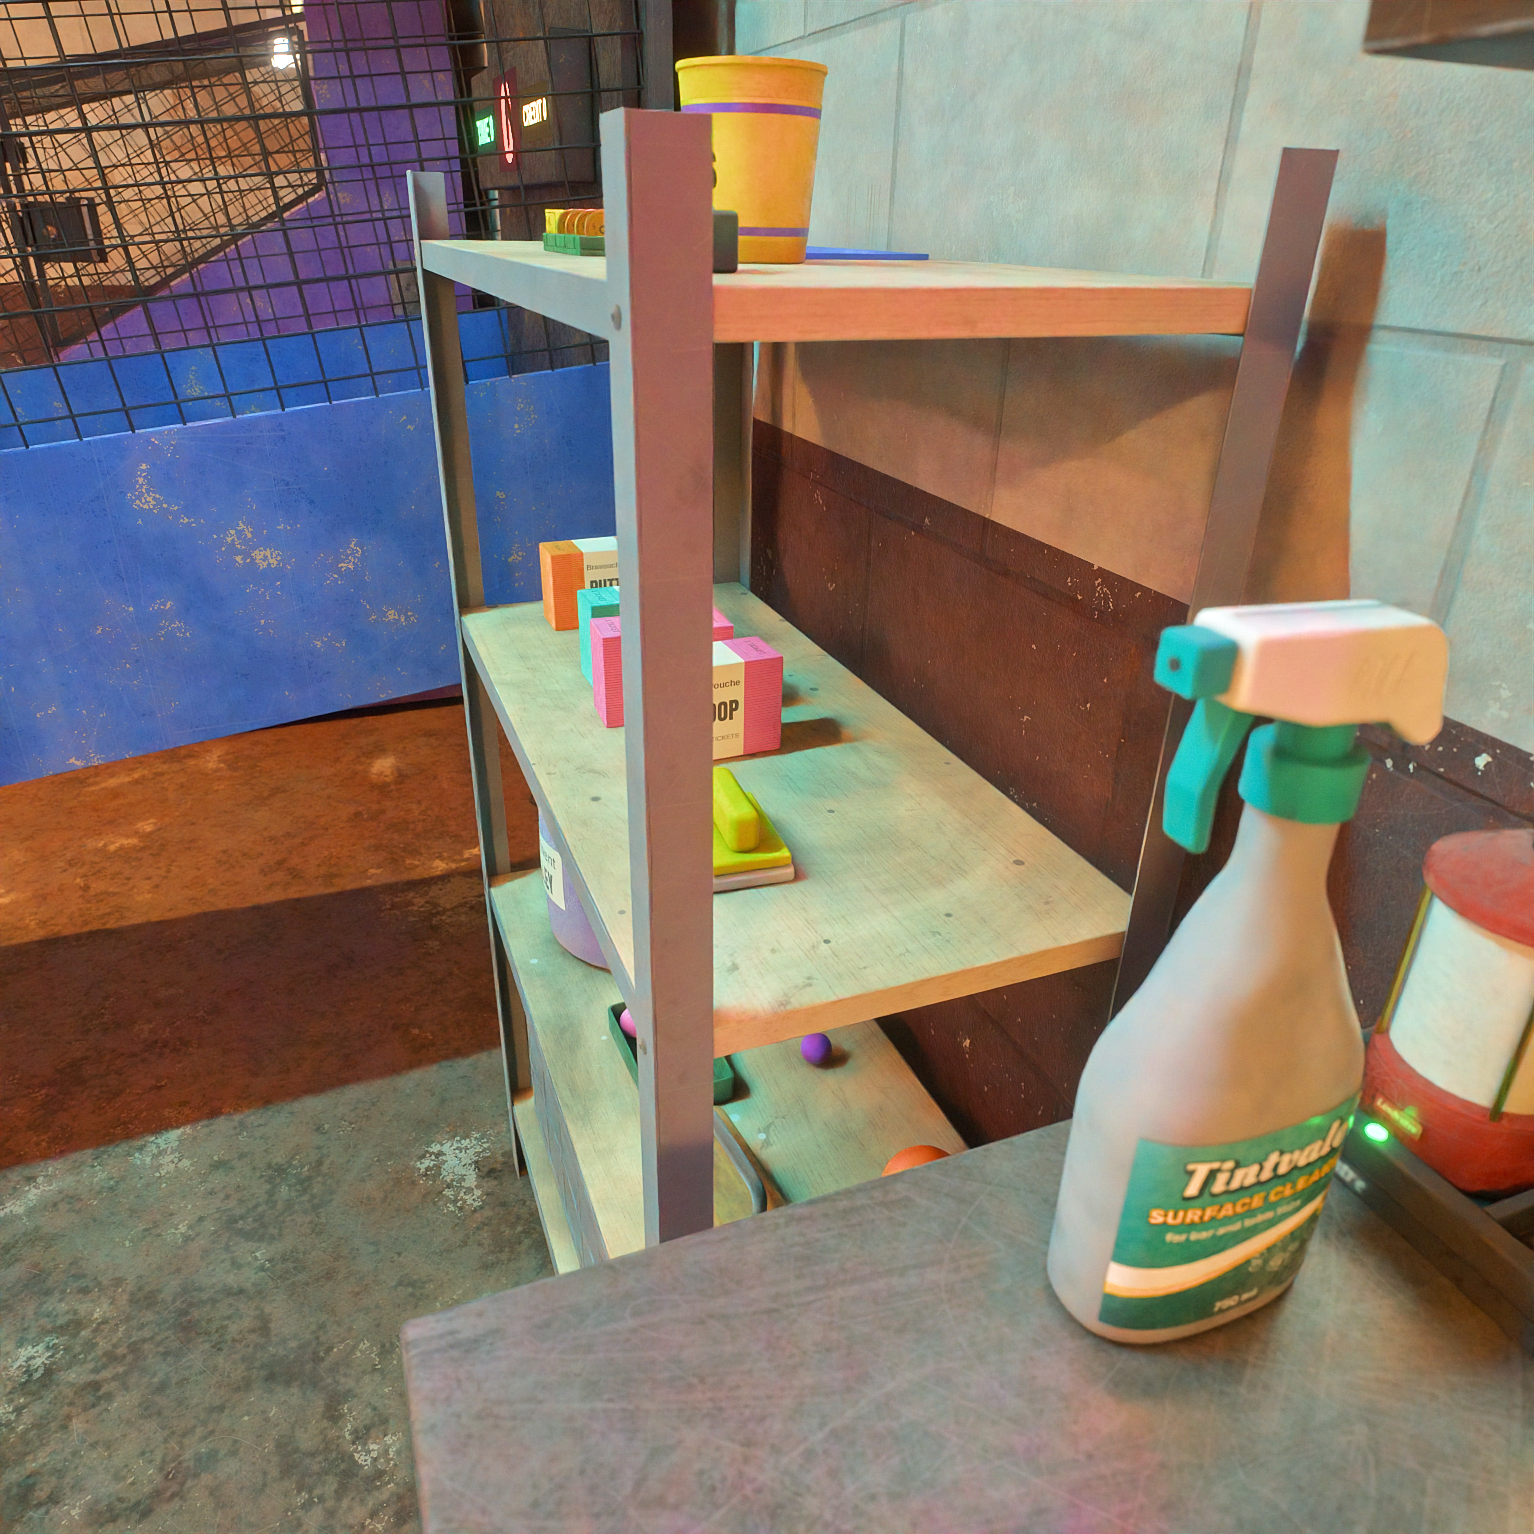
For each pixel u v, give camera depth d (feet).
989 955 2.240
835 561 3.892
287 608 4.242
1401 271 1.763
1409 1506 1.158
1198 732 1.030
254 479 4.013
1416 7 0.946
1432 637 1.028
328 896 7.461
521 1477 1.166
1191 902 2.438
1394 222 1.761
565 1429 1.213
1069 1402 1.253
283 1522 3.897
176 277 8.197
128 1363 4.420
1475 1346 1.327
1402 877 1.926
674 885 1.841
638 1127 3.399
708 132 1.378
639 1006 2.028
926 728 3.451
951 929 2.320
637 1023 2.069
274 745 9.546
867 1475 1.175
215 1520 3.898
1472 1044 1.410
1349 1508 1.155
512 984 4.950
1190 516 2.269
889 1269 1.408
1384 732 1.917
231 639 4.214
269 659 4.297
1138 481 2.397
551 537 4.506
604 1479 1.166
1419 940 1.493
